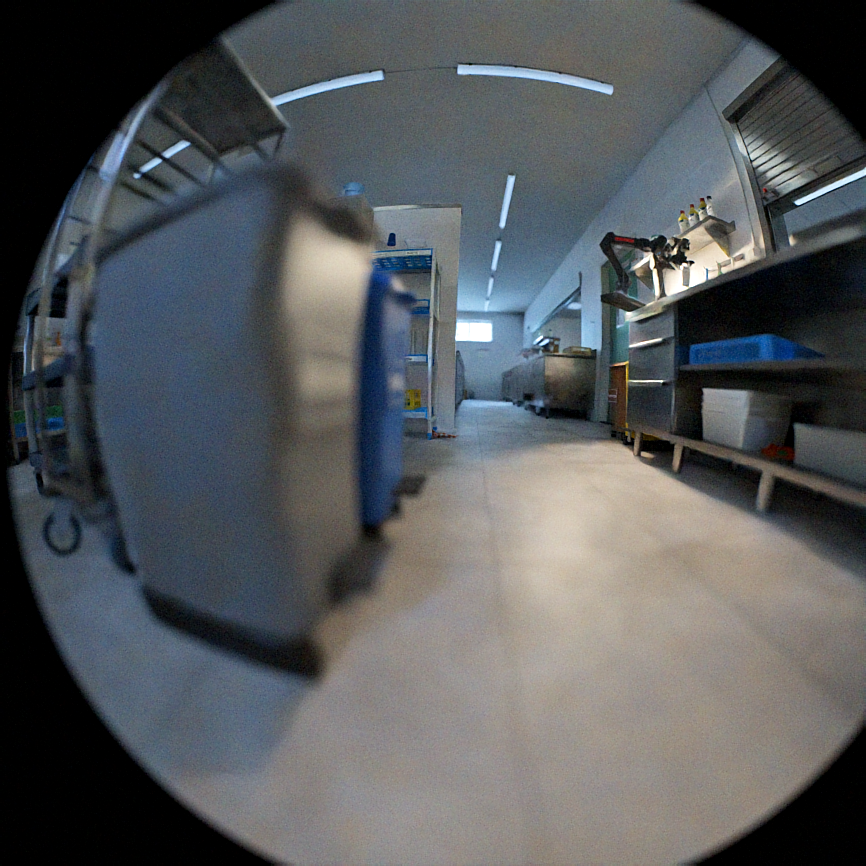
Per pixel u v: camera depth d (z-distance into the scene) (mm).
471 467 1444
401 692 294
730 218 1238
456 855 94
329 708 246
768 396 912
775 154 695
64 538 249
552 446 2019
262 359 226
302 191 211
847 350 665
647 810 118
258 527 244
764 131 678
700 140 1210
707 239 1440
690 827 81
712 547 628
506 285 6628
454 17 718
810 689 168
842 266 412
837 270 444
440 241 2279
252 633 263
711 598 440
